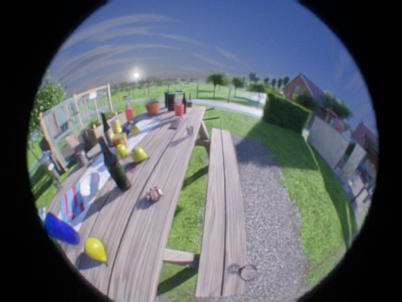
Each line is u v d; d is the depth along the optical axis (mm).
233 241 424
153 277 111
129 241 178
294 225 746
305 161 1850
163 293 237
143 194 322
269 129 3079
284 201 1055
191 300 215
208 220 530
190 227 828
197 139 1300
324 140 2099
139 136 619
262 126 3241
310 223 687
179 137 651
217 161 954
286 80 39886
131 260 132
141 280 90
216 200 644
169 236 724
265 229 790
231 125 2873
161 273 410
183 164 469
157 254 173
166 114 990
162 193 340
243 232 465
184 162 480
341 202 687
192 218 907
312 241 466
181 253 306
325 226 524
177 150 545
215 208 597
